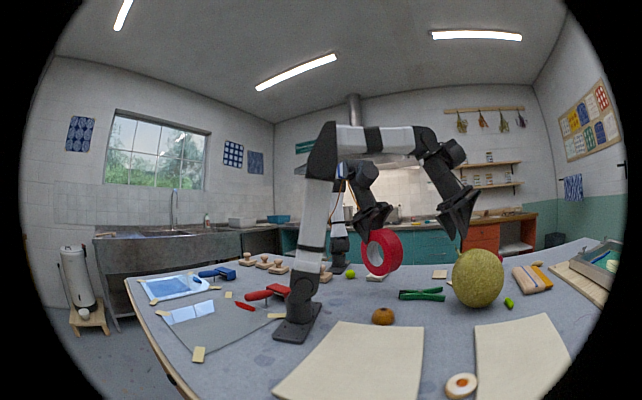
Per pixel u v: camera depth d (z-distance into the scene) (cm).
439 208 42.6
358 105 286.5
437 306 40.4
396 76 234.6
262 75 226.5
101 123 108.7
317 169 40.8
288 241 304.4
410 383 16.5
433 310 39.0
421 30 141.1
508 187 191.9
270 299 54.4
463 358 18.5
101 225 110.2
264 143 366.2
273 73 225.5
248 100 286.7
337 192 90.2
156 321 28.1
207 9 100.7
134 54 109.2
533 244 132.9
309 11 129.0
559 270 23.9
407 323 36.1
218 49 160.2
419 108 261.2
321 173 40.7
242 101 286.8
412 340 27.9
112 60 93.4
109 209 123.1
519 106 175.3
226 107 286.4
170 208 199.7
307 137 351.4
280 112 343.0
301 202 347.9
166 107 192.1
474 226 176.4
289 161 366.9
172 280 55.5
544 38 58.7
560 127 110.2
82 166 89.6
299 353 28.9
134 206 154.5
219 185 273.8
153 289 43.4
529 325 15.2
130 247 107.7
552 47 59.4
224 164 283.7
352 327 36.6
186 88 215.6
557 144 127.3
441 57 177.5
